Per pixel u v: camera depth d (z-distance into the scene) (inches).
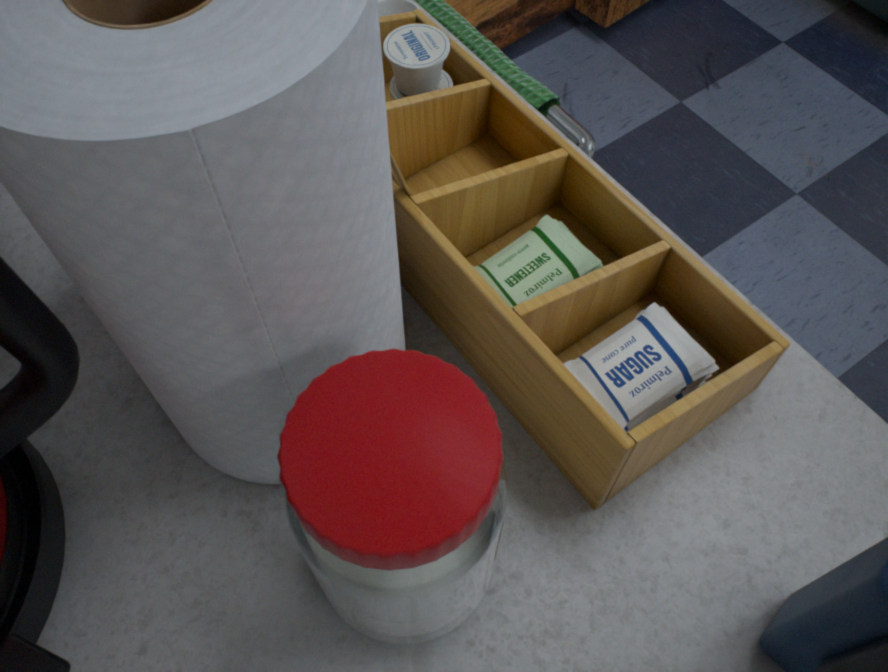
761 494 14.77
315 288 10.18
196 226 8.35
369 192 9.98
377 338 12.66
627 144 61.22
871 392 50.10
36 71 7.66
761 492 14.79
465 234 16.59
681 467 15.07
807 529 14.43
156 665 13.42
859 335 52.22
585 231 17.68
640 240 16.23
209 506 14.83
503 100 17.82
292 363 11.29
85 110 7.38
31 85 7.56
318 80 7.78
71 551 14.44
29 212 8.89
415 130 17.45
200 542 14.48
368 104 8.99
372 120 9.29
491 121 18.77
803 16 68.48
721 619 13.65
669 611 13.73
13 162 7.83
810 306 53.43
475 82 17.77
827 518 14.52
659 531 14.45
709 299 15.34
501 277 16.22
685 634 13.54
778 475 14.96
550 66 65.80
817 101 63.24
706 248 56.04
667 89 64.21
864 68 65.09
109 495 14.97
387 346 13.34
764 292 54.06
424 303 16.60
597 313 15.69
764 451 15.21
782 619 12.67
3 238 18.15
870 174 59.28
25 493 14.32
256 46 7.80
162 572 14.22
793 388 15.88
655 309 15.59
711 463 15.10
